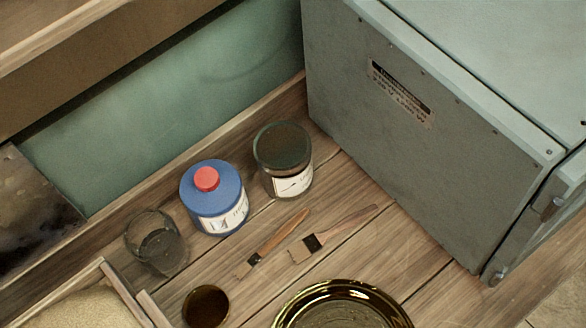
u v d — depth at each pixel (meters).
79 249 1.054
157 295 1.056
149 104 0.931
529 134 0.665
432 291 1.026
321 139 1.180
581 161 0.649
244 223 1.112
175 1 0.815
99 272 0.991
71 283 0.961
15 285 1.005
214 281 1.061
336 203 1.115
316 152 1.167
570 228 1.061
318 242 1.071
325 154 1.164
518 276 1.028
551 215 0.691
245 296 1.045
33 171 0.854
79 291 0.989
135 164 1.018
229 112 1.095
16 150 0.804
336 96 0.993
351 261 1.061
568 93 0.686
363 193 1.120
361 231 1.086
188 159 1.079
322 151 1.167
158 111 0.957
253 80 1.073
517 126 0.671
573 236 1.054
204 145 1.087
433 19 0.749
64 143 0.869
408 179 0.964
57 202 0.938
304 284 1.047
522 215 0.757
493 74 0.705
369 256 1.063
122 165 0.996
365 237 1.080
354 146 1.066
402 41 0.737
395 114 0.859
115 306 0.952
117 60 0.822
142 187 1.055
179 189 1.028
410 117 0.828
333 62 0.920
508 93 0.692
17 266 0.988
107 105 0.871
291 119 1.207
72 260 1.065
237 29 0.943
